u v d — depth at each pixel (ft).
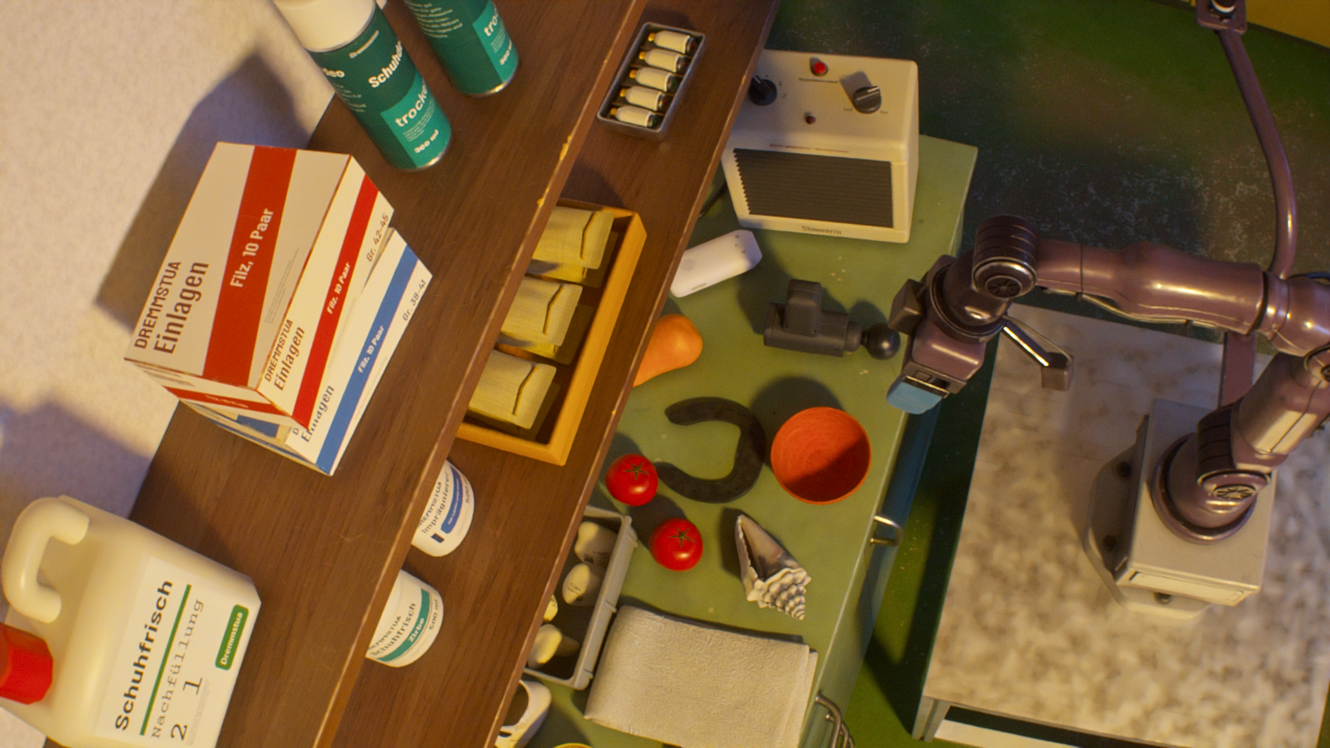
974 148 4.962
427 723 3.197
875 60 4.290
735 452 4.628
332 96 2.925
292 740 2.239
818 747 5.479
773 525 4.475
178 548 2.085
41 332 2.155
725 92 3.865
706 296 4.936
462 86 2.774
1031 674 4.339
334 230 2.220
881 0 8.953
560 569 3.362
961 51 8.604
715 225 5.068
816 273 4.874
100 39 2.099
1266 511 3.832
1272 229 7.484
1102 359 4.798
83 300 2.256
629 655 4.278
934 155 4.988
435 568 3.387
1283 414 2.933
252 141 2.668
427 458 2.437
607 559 4.465
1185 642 4.240
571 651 4.348
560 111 2.737
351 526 2.409
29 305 2.104
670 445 4.697
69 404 2.281
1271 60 8.026
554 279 3.684
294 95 2.773
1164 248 2.591
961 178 4.916
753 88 4.309
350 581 2.358
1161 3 8.414
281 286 2.133
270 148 2.284
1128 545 3.983
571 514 3.370
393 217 2.713
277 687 2.293
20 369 2.116
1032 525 4.582
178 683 2.074
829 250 4.905
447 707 3.205
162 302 2.185
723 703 4.164
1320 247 7.344
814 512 4.462
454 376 2.504
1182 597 4.180
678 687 4.224
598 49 2.792
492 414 3.437
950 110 8.408
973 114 8.355
